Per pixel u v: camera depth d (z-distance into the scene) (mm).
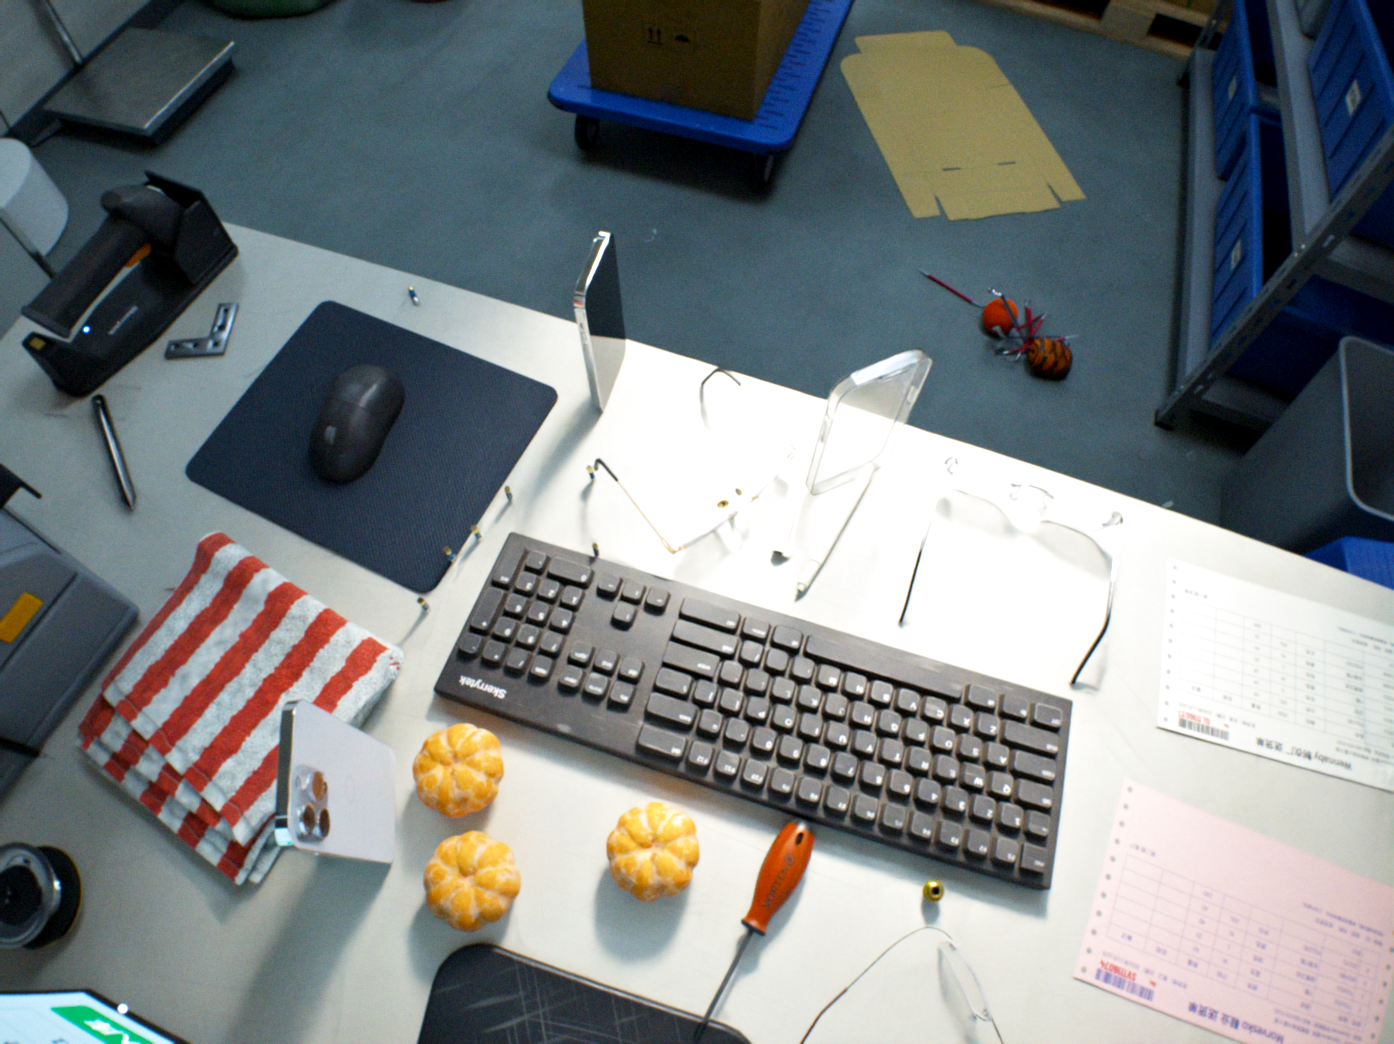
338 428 623
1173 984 477
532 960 481
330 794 429
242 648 547
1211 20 1998
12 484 500
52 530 623
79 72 2089
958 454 657
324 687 535
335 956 487
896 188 1931
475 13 2283
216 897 501
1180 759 544
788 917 501
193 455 656
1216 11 1972
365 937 493
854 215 1887
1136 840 519
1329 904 494
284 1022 468
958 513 632
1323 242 1132
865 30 2241
